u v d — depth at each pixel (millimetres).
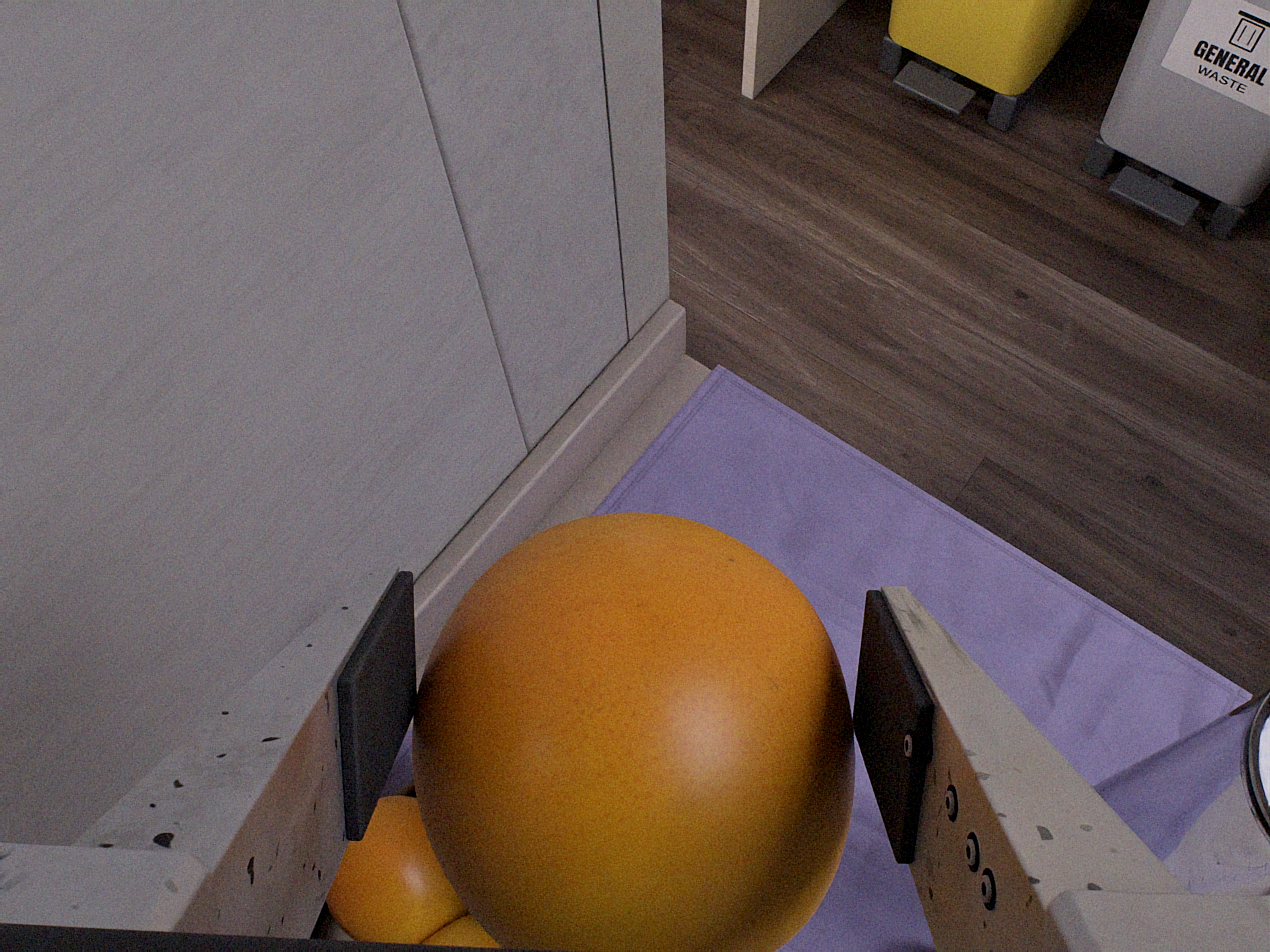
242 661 485
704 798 130
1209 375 1649
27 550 339
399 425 484
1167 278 1729
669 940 132
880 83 1936
